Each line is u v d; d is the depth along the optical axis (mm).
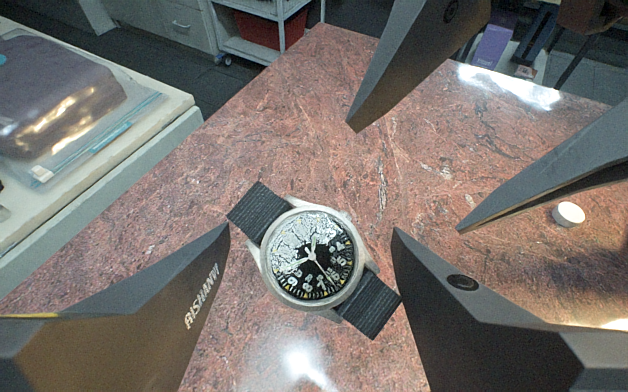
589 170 75
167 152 788
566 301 423
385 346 383
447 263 97
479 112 653
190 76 2102
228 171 538
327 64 740
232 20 2149
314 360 372
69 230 640
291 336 386
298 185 525
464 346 77
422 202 513
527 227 491
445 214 500
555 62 2355
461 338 78
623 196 534
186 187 515
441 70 740
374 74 112
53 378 51
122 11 2245
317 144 583
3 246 564
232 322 394
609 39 2592
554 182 79
